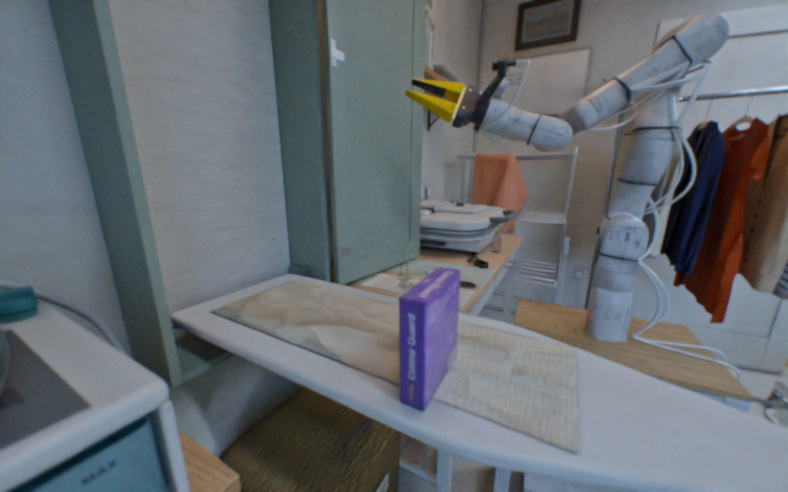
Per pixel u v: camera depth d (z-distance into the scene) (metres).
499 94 0.699
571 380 0.431
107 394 0.284
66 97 0.506
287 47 0.784
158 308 0.522
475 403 0.389
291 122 0.832
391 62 0.927
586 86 2.107
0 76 0.446
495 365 0.466
